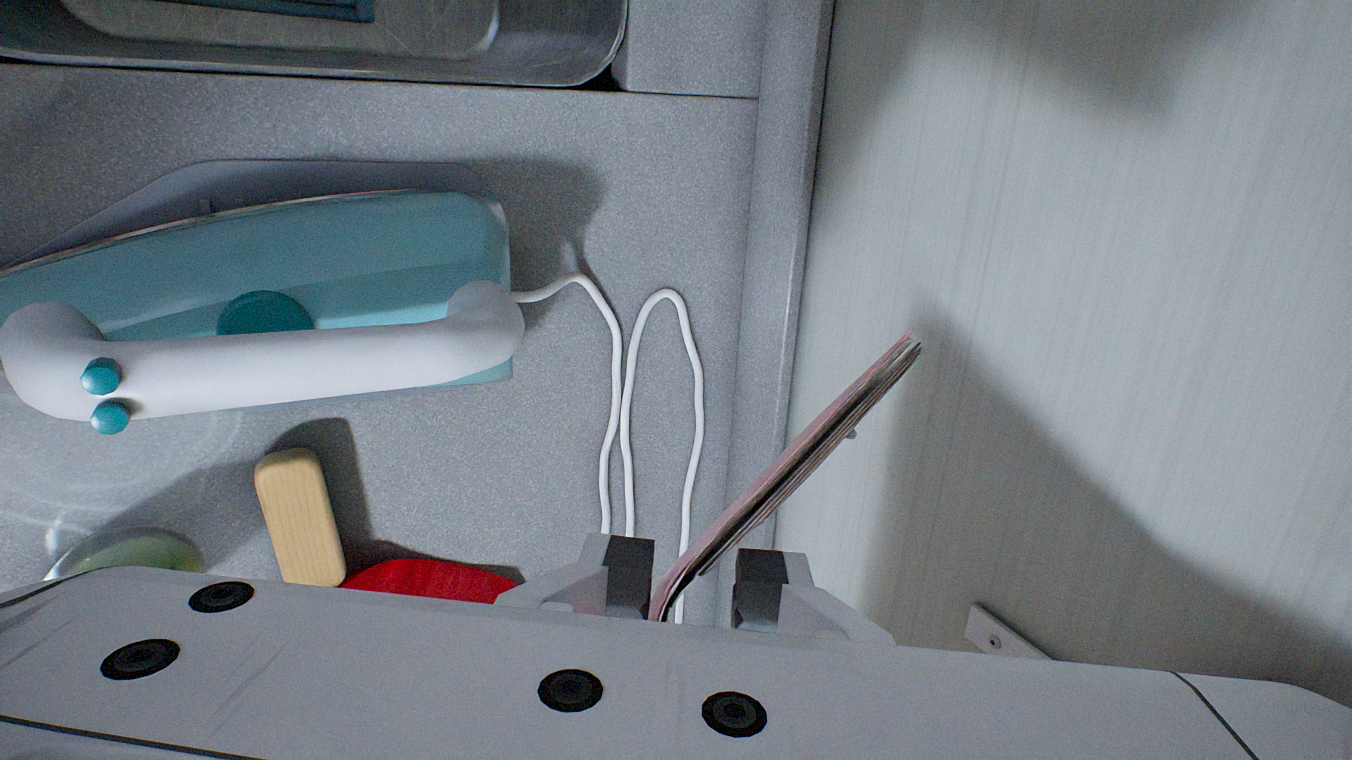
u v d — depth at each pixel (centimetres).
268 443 45.8
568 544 58.9
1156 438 32.7
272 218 38.7
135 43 52.9
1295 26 26.5
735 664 10.4
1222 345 29.9
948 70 40.0
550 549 58.3
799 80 48.9
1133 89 31.7
